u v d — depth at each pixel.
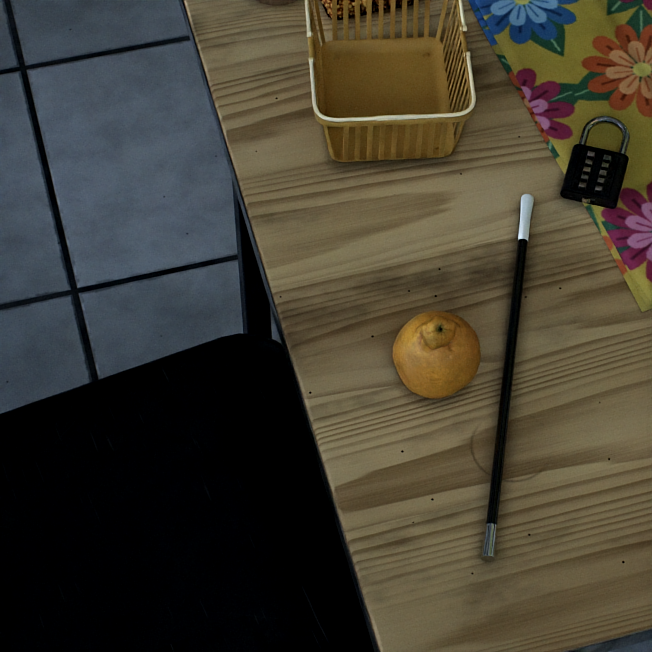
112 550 1.792
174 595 1.770
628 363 1.603
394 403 1.564
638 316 1.632
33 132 2.662
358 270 1.639
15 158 2.633
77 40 2.767
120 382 1.905
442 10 1.761
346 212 1.674
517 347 1.605
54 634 1.739
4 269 2.524
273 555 1.801
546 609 1.466
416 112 1.742
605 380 1.592
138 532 1.805
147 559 1.789
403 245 1.658
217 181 2.635
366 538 1.490
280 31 1.793
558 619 1.462
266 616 1.764
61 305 2.498
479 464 1.536
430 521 1.503
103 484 1.832
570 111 1.756
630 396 1.584
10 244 2.548
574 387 1.585
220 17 1.797
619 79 1.784
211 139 2.678
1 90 2.702
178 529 1.810
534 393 1.579
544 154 1.729
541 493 1.525
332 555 1.807
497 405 1.570
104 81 2.725
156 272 2.539
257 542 1.808
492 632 1.451
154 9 2.813
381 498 1.512
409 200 1.687
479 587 1.473
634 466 1.545
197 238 2.576
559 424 1.563
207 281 2.536
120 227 2.578
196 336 2.485
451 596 1.466
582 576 1.484
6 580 1.768
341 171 1.700
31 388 2.421
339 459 1.529
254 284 2.211
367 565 1.477
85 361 2.450
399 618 1.453
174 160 2.651
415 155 1.696
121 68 2.742
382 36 1.777
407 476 1.525
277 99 1.744
